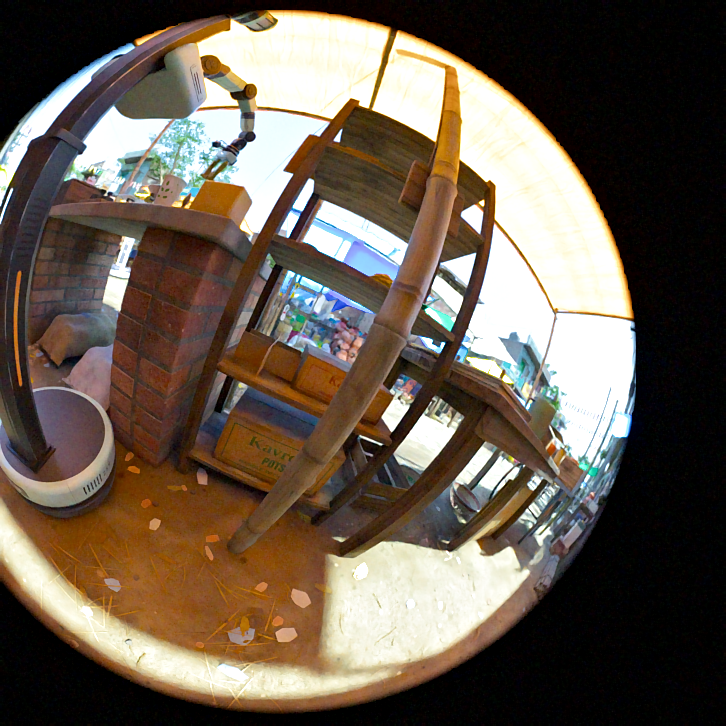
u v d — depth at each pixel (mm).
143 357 482
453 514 851
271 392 514
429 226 200
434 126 347
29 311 535
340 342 4253
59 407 364
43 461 209
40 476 179
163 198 377
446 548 544
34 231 96
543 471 300
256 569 399
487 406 333
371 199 500
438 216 190
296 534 580
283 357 610
